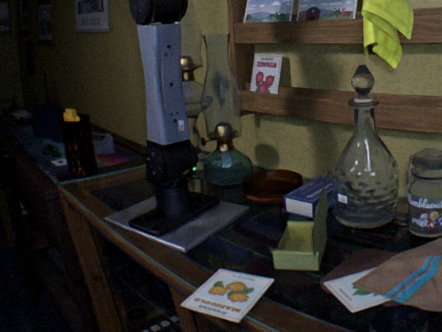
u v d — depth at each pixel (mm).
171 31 695
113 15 1506
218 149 929
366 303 438
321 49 933
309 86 955
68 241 870
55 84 2002
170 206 686
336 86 912
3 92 2439
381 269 520
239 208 758
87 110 1723
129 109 1461
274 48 1015
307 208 731
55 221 855
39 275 1310
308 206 730
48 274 1325
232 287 492
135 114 1434
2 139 1228
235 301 456
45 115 1360
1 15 2470
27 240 1541
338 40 831
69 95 1865
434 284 460
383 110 774
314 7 897
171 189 688
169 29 692
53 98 2048
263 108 956
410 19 513
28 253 1435
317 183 815
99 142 1276
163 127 671
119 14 1475
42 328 1312
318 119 864
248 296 470
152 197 791
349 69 891
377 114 781
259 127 1053
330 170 925
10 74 2504
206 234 645
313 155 953
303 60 964
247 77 1029
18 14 2512
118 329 807
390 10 493
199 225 678
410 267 515
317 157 946
